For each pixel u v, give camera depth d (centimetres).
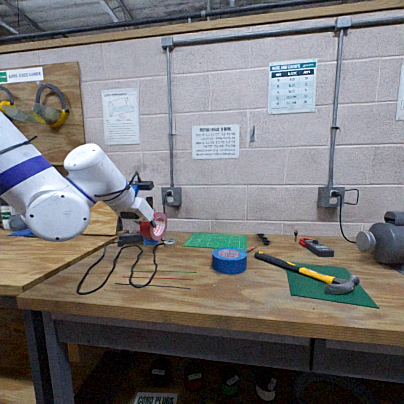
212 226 119.1
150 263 77.4
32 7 288.0
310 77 100.6
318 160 105.8
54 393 64.6
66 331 60.4
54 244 100.2
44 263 78.3
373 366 48.6
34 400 84.4
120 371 127.5
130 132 117.7
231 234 113.9
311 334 46.0
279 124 106.1
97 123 120.2
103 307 53.1
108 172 54.2
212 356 54.5
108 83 115.9
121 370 128.2
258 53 102.7
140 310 51.6
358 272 68.6
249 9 106.4
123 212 69.3
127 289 59.8
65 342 64.9
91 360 102.5
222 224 118.0
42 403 73.8
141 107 115.2
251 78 104.9
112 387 117.9
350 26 95.6
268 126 107.0
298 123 104.7
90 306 53.7
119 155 121.1
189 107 111.3
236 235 110.8
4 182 33.6
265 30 100.9
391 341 43.7
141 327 53.4
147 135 116.9
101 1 236.9
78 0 277.3
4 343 113.6
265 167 110.1
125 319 53.7
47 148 125.9
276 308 50.6
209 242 99.7
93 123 120.6
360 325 44.7
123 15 299.3
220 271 68.8
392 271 69.1
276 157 108.5
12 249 93.9
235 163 112.0
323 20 96.8
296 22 98.5
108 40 111.8
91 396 113.2
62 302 54.8
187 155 115.3
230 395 92.6
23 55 120.8
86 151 51.2
